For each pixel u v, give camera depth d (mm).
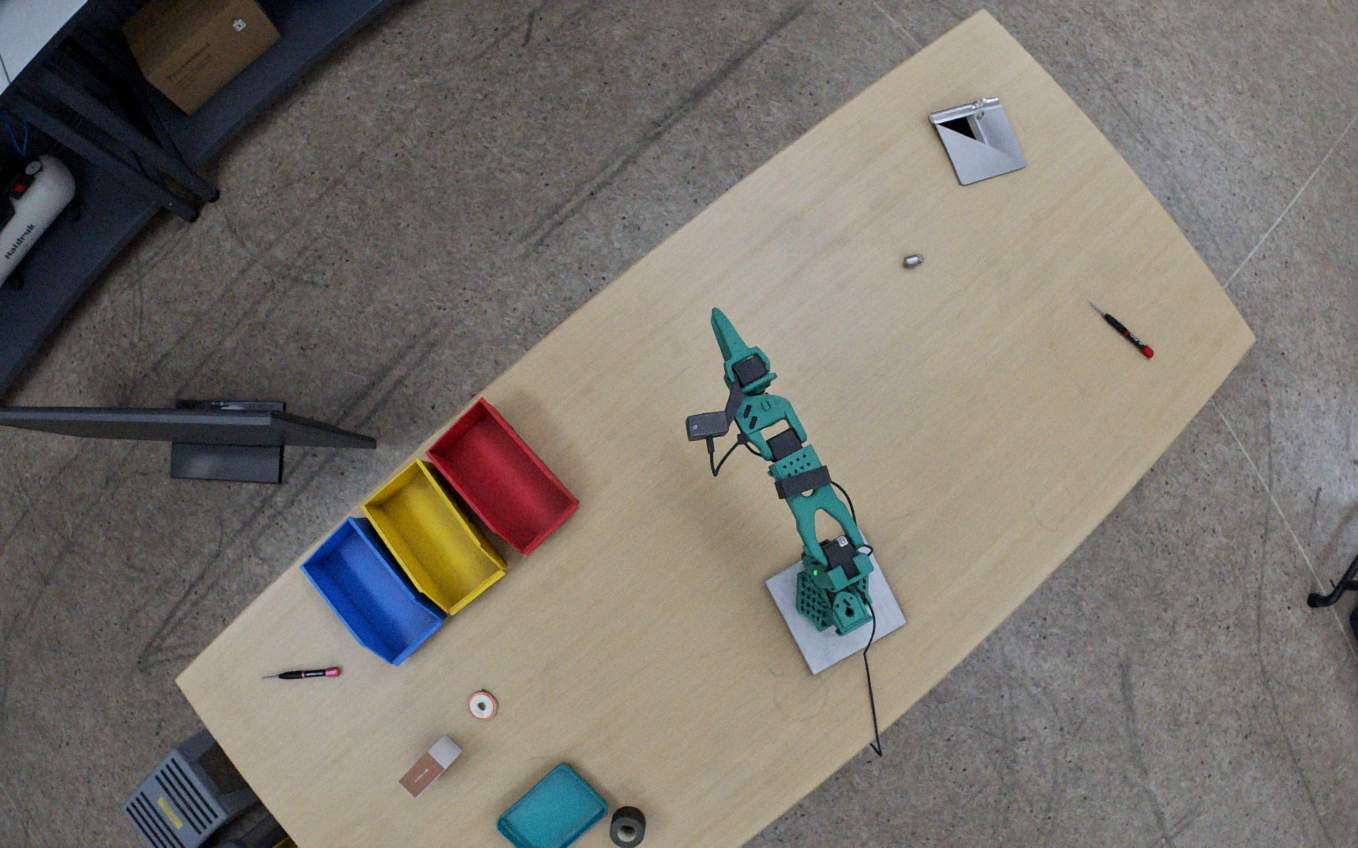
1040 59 2014
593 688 1149
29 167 1546
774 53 2010
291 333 1957
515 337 1955
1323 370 1951
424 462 1125
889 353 1182
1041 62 2013
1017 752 1880
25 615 1901
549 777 1135
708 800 1136
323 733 1142
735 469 1171
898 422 1175
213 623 1904
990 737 1883
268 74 1837
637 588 1159
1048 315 1187
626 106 1998
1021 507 1166
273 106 2006
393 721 1144
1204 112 2008
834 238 1195
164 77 1638
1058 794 1870
